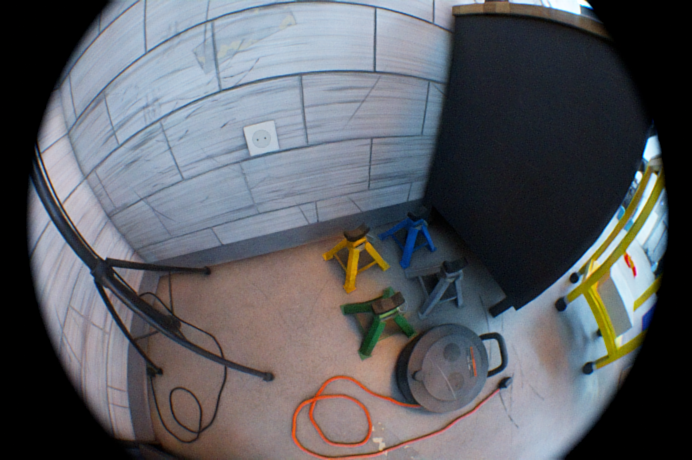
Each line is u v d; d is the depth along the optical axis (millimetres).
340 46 313
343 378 373
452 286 571
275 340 450
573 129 133
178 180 379
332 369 396
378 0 229
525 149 278
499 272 426
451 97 449
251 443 184
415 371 300
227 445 151
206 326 443
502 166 363
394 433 240
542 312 399
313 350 437
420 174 689
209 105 302
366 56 346
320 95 392
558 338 282
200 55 207
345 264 662
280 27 239
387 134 528
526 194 308
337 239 751
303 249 713
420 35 316
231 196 489
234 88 308
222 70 260
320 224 693
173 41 140
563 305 343
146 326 348
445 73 415
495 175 394
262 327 477
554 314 367
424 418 262
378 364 404
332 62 339
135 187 306
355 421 278
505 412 185
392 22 282
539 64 137
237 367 295
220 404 257
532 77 175
